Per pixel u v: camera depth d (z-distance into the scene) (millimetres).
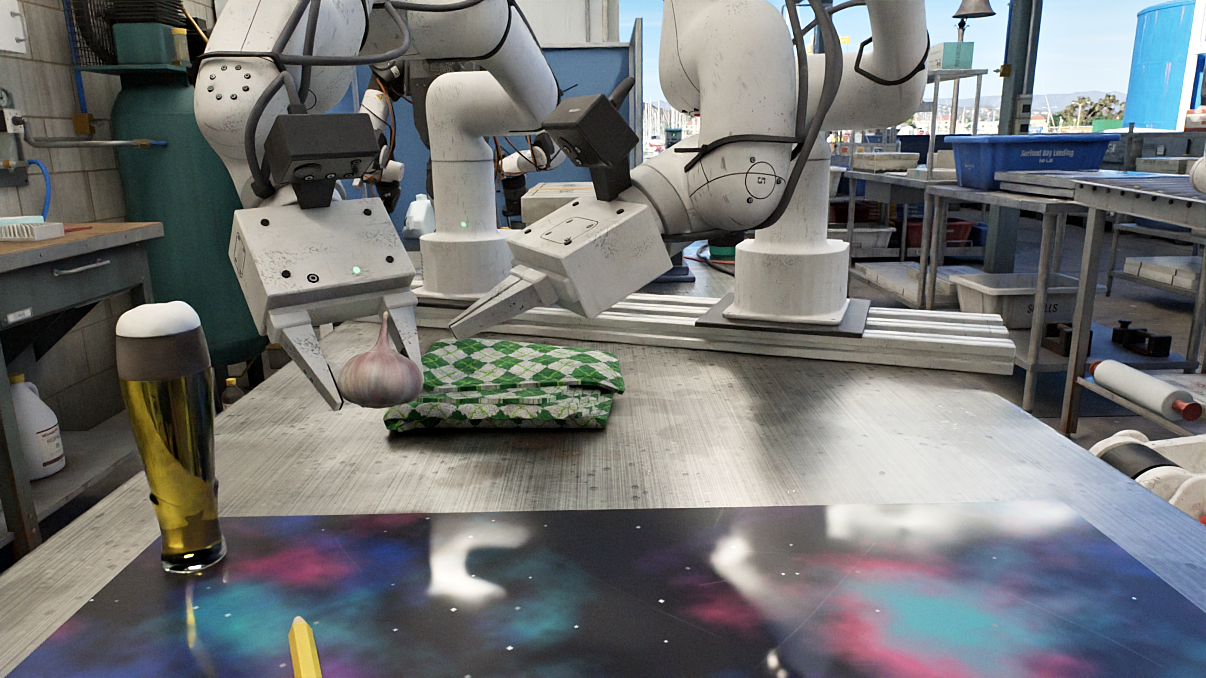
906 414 676
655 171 612
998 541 461
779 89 574
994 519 487
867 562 440
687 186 603
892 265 5144
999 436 624
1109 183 2724
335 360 868
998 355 778
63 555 463
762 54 564
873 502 515
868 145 7866
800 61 589
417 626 388
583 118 559
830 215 7568
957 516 492
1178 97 11507
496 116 963
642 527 483
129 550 468
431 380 692
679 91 623
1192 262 5033
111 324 3307
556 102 965
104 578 438
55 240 2008
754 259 864
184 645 376
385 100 2523
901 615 391
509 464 584
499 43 790
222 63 578
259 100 556
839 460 582
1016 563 437
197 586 426
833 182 6621
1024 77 4955
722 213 586
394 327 602
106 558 459
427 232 3389
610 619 392
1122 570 429
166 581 431
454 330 577
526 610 400
